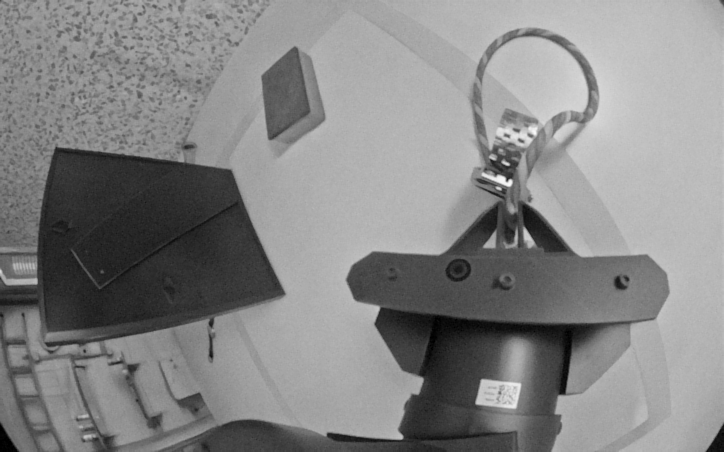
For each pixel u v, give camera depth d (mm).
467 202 203
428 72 219
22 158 176
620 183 131
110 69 264
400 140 236
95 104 287
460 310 65
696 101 63
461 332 77
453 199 210
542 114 166
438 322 103
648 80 100
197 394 1855
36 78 123
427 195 222
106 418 887
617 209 133
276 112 280
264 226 341
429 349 94
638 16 86
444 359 76
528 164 103
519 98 176
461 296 68
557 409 141
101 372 1167
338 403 274
